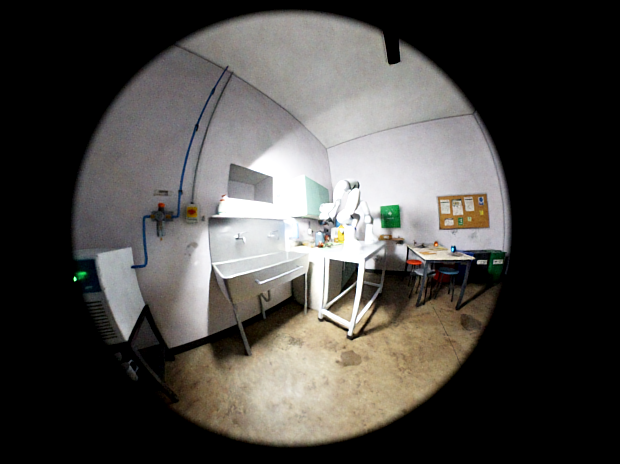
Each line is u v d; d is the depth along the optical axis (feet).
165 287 1.800
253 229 4.005
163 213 1.756
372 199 7.602
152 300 1.462
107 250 0.601
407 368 0.936
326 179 9.066
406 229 5.931
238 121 3.296
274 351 2.387
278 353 2.316
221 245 3.127
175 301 1.919
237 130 3.332
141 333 0.966
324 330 3.193
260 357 2.126
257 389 1.166
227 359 1.858
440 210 4.081
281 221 5.040
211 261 2.858
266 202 4.469
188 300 2.198
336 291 5.006
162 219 1.743
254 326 3.476
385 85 2.541
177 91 1.355
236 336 2.834
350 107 4.739
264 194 4.396
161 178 1.791
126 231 1.192
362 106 4.427
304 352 2.333
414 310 2.693
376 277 6.729
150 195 1.625
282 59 2.160
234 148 3.351
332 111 5.343
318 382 1.345
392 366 1.178
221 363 1.679
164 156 1.742
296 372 1.677
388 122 5.032
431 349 0.996
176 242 2.175
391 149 5.942
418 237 5.308
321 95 4.199
